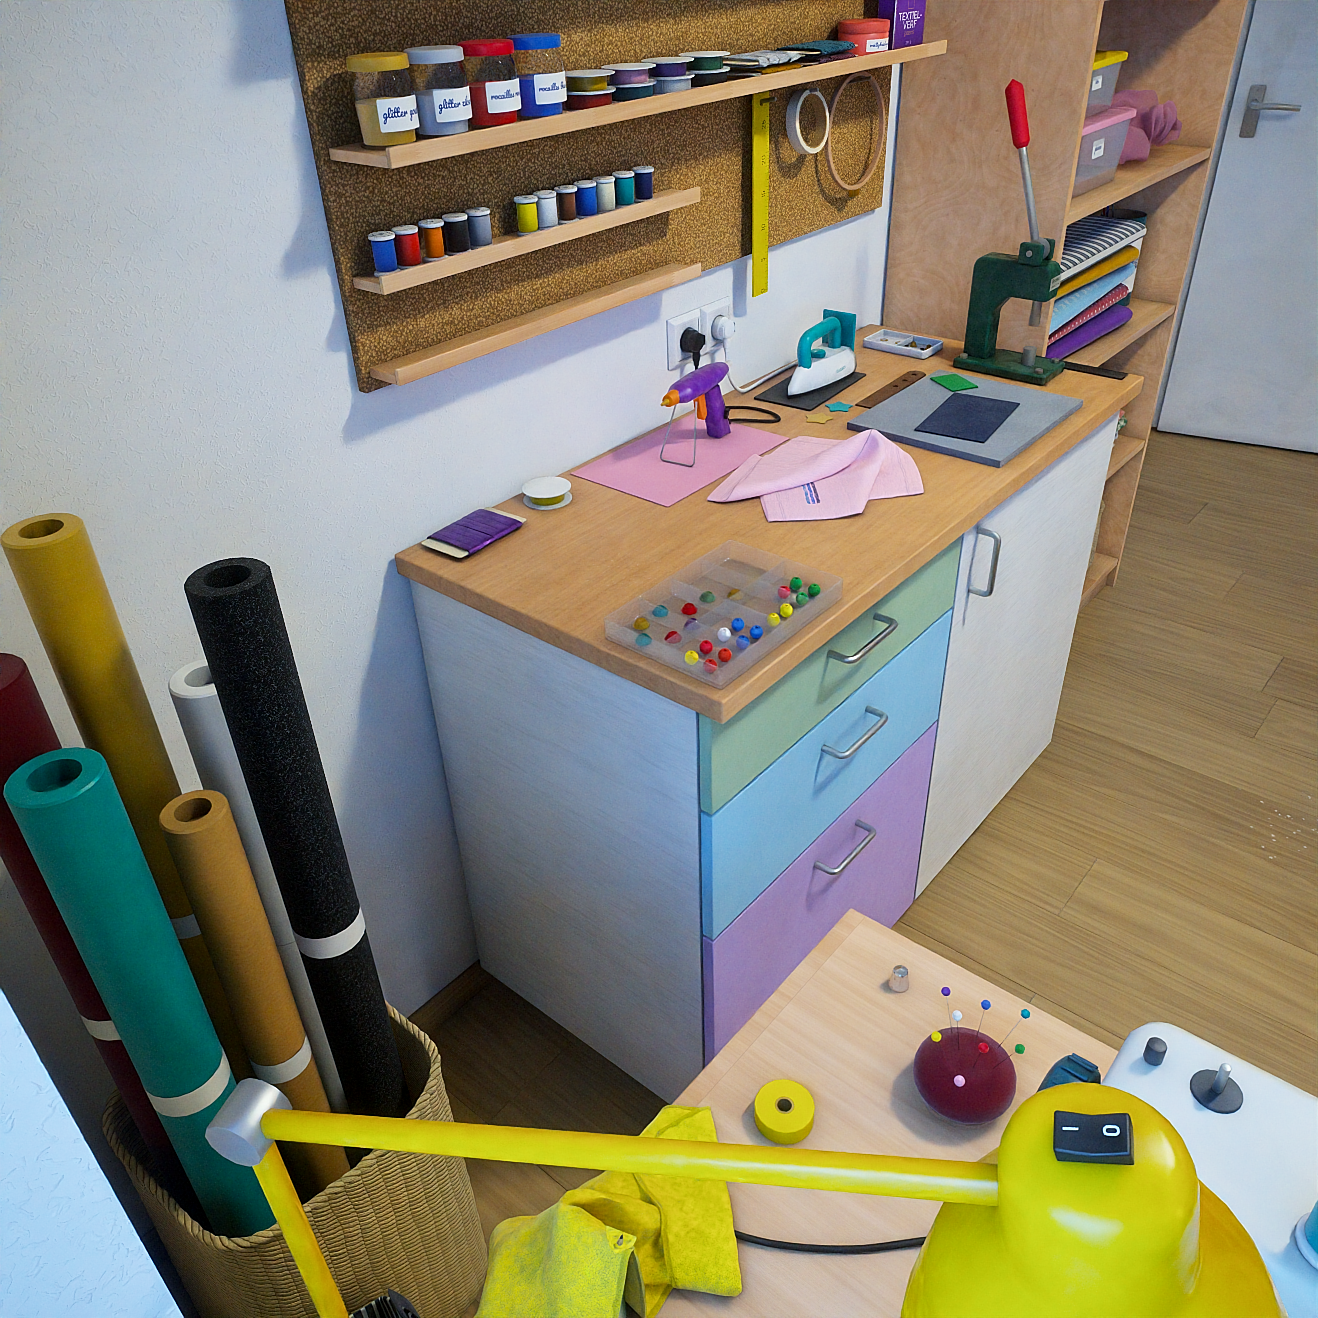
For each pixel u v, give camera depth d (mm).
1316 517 3313
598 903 1527
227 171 1115
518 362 1510
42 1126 377
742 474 1600
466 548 1424
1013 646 1921
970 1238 341
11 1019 354
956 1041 887
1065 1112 307
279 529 1306
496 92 1219
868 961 1019
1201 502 3422
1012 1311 318
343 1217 1197
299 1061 1169
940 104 1959
